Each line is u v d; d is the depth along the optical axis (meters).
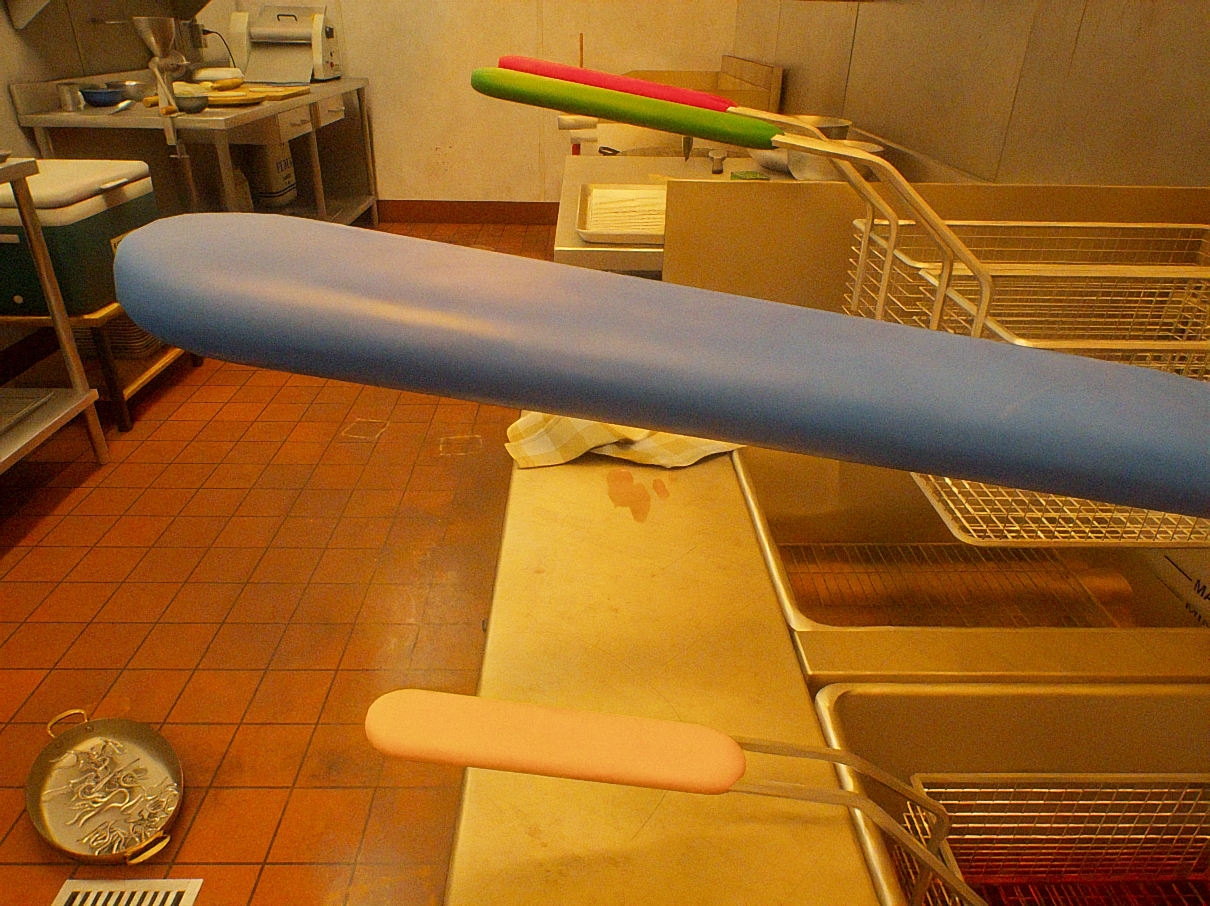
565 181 1.980
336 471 2.520
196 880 1.325
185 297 0.098
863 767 0.417
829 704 0.476
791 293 0.815
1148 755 0.514
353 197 5.271
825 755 0.410
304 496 2.387
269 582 2.024
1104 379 0.123
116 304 2.660
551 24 4.989
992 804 0.523
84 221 2.509
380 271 0.106
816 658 0.505
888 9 2.008
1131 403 0.116
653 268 1.428
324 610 1.933
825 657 0.506
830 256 0.798
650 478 0.707
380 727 0.368
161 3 4.043
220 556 2.117
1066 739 0.506
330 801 1.465
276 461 2.570
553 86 0.445
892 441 0.107
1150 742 0.508
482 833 0.397
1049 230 0.788
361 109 5.077
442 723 0.375
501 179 5.415
